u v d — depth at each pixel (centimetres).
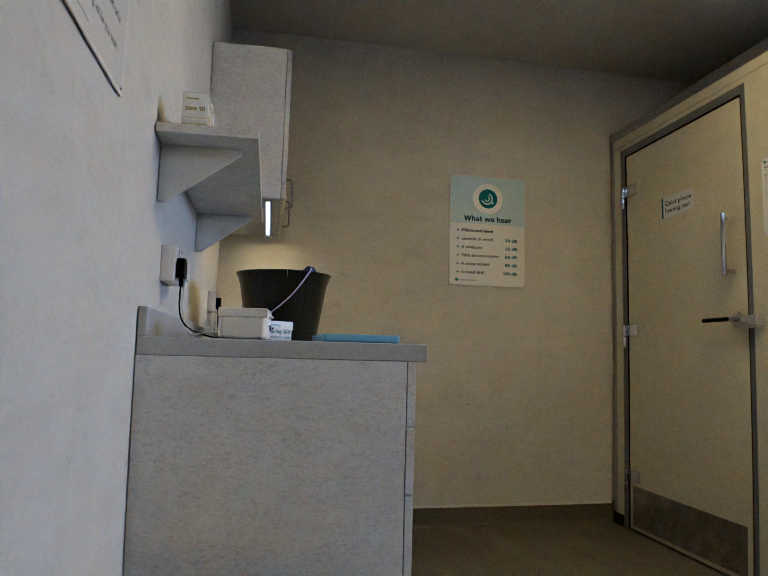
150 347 123.7
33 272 68.5
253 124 235.8
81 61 81.2
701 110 277.3
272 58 239.7
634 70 355.5
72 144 79.6
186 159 140.8
